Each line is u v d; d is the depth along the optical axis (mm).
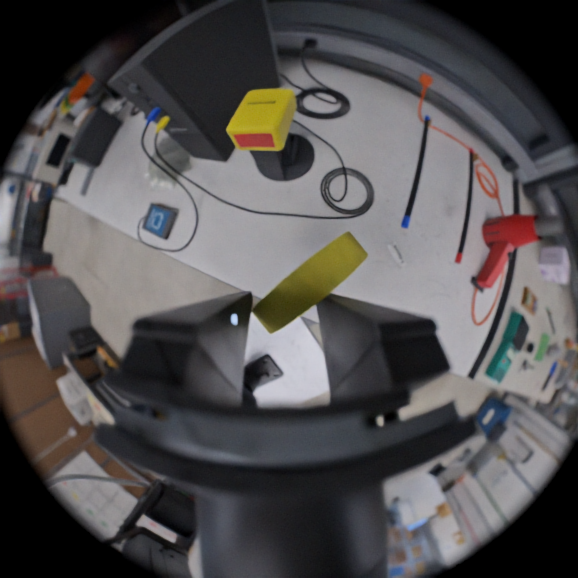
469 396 1222
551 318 256
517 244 185
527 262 264
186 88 113
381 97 260
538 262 253
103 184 341
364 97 265
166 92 96
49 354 738
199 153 278
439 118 248
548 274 221
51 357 765
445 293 307
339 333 80
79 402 650
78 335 1175
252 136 151
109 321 1449
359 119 278
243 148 177
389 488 1466
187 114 150
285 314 112
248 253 329
